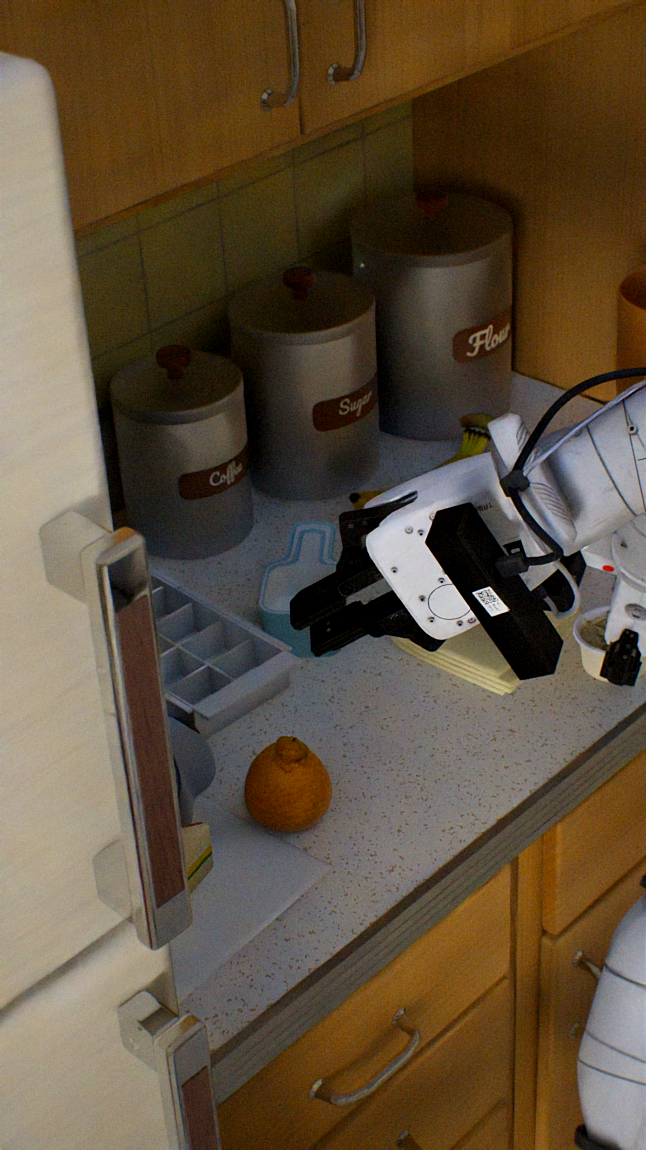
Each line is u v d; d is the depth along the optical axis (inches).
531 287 78.61
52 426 31.16
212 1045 49.24
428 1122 60.75
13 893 34.80
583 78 71.66
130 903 35.66
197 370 68.15
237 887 54.36
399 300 72.97
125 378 68.11
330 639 46.78
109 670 31.76
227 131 52.62
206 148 52.25
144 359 69.44
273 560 69.28
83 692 34.21
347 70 54.42
